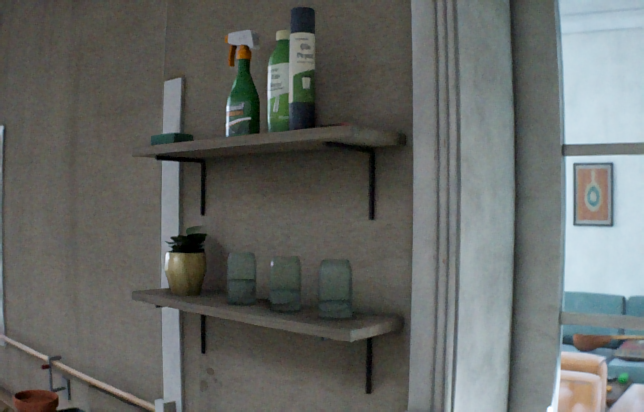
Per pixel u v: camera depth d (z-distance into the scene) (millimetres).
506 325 1338
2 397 2479
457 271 1174
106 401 1945
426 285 1193
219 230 1603
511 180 1344
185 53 1702
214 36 1623
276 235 1475
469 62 1198
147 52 1822
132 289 1863
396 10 1260
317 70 1396
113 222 1932
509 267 1341
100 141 1990
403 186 1253
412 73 1238
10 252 2501
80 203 2075
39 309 2308
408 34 1243
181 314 1701
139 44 1852
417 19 1203
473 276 1211
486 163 1249
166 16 1693
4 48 2605
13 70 2515
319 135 1169
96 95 2014
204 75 1647
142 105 1832
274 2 1483
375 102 1296
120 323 1911
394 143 1219
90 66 2048
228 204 1581
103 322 1980
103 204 1973
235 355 1566
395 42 1263
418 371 1201
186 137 1561
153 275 1790
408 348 1242
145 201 1816
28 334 2389
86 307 2053
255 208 1519
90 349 2042
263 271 1502
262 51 1508
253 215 1524
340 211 1354
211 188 1623
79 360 2097
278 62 1315
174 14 1740
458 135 1173
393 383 1264
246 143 1293
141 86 1838
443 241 1176
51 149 2231
